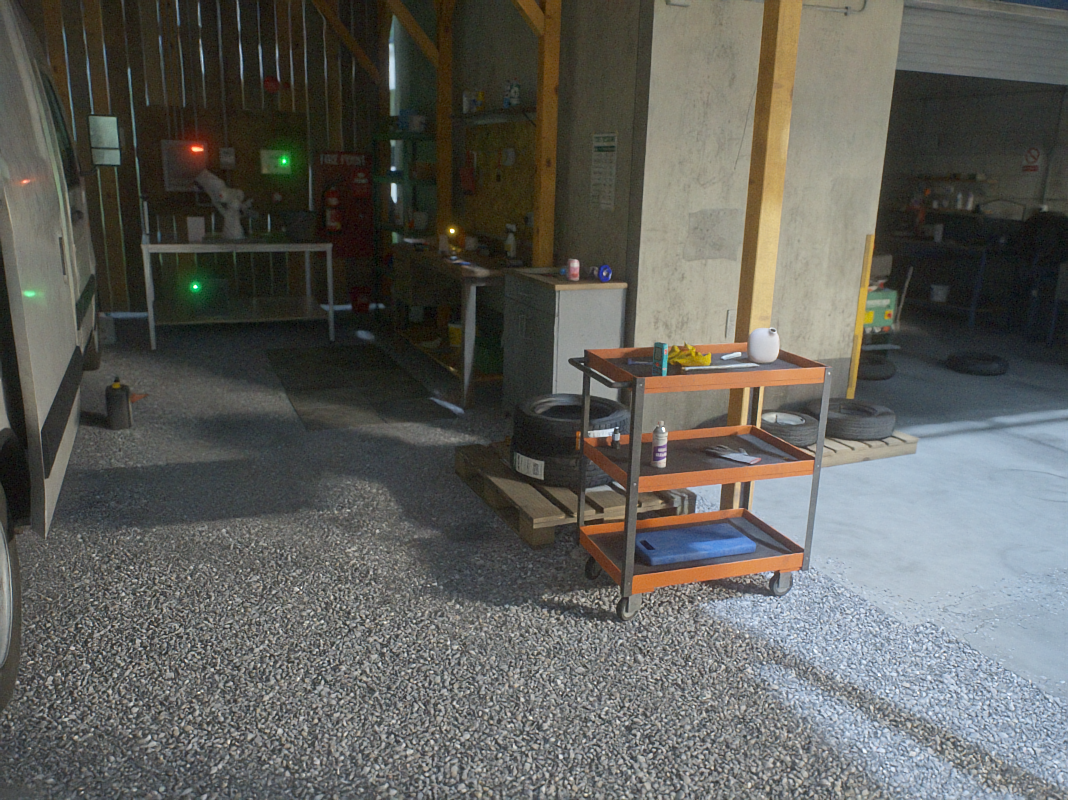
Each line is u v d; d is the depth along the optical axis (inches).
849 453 187.15
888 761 93.38
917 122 406.13
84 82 306.93
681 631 117.80
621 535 132.65
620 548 128.11
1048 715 101.85
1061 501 169.63
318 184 345.85
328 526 147.93
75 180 217.94
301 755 91.60
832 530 152.64
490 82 253.37
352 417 210.69
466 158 275.41
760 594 128.72
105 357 265.86
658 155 177.23
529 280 190.62
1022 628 121.22
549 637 115.52
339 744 93.23
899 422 220.69
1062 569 139.98
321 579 129.52
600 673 107.56
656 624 119.46
